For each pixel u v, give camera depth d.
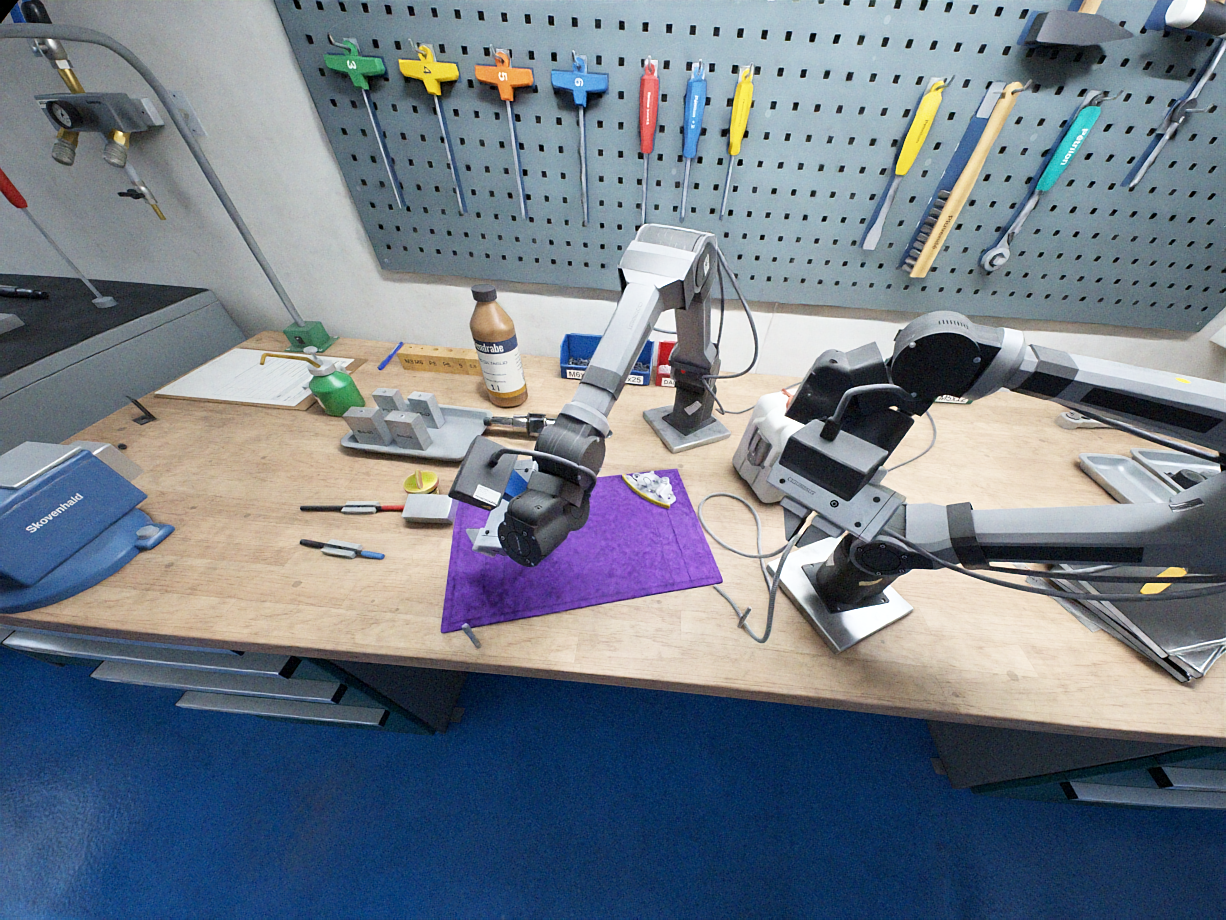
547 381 0.929
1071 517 0.351
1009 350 0.282
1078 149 0.667
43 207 0.879
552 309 0.949
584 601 0.521
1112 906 0.963
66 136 0.714
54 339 0.756
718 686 0.457
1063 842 1.051
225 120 0.744
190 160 0.795
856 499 0.374
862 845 1.028
